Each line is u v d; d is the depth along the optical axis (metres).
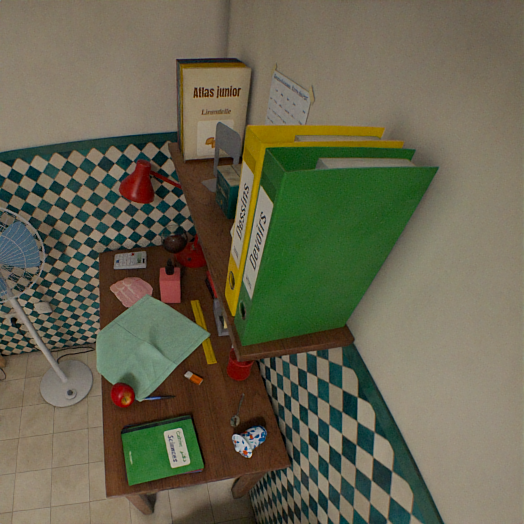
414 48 0.308
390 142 0.350
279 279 0.420
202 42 0.871
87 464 1.643
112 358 1.123
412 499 0.447
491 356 0.303
